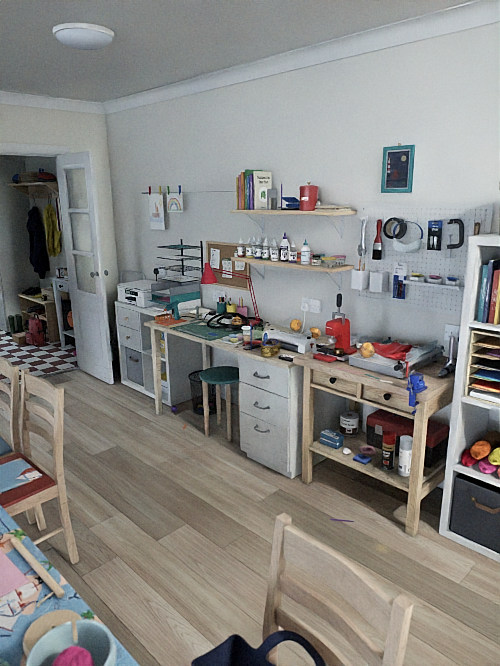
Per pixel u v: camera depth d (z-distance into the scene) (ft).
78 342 15.866
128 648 6.229
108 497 9.348
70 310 18.757
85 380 15.279
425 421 7.651
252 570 7.491
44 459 10.731
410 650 6.145
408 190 8.797
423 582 7.209
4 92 13.062
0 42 8.945
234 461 10.538
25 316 20.873
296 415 9.541
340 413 10.620
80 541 8.169
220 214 12.453
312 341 9.634
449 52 7.931
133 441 11.458
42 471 7.454
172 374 13.169
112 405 13.434
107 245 16.096
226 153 11.891
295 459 9.780
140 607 6.845
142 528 8.465
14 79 11.785
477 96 7.765
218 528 8.436
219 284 12.918
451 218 8.330
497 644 6.209
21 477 7.267
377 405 8.165
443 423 9.249
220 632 6.437
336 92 9.495
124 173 15.132
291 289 11.265
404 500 9.126
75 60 10.208
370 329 9.982
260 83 10.753
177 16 7.768
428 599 6.908
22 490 6.979
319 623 6.549
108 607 6.854
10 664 3.279
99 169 15.447
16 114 13.535
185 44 9.227
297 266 10.073
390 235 8.946
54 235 18.925
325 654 3.931
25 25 8.075
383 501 9.107
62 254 19.236
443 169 8.352
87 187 13.540
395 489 9.466
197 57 10.117
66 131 14.542
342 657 3.802
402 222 8.650
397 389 7.607
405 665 5.952
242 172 10.786
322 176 10.087
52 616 3.575
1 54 9.700
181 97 12.640
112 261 16.323
